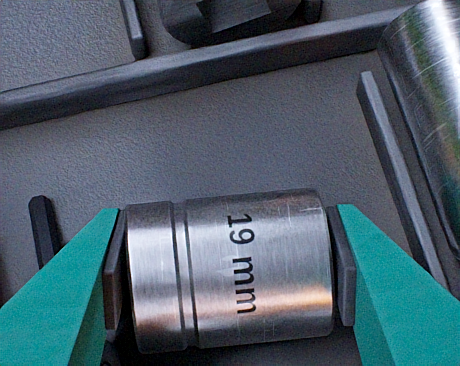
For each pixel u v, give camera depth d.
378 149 0.213
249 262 0.177
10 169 0.214
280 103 0.221
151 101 0.221
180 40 0.217
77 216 0.210
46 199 0.208
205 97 0.221
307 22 0.229
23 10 0.231
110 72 0.211
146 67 0.212
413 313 0.146
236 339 0.183
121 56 0.225
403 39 0.202
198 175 0.214
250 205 0.183
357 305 0.169
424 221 0.200
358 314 0.168
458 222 0.189
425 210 0.210
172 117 0.219
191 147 0.216
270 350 0.198
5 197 0.212
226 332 0.181
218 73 0.218
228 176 0.213
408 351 0.134
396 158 0.205
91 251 0.175
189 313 0.178
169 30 0.213
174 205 0.187
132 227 0.180
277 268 0.177
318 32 0.215
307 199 0.184
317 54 0.221
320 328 0.183
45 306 0.151
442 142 0.193
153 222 0.181
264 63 0.219
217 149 0.216
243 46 0.214
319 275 0.177
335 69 0.224
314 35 0.215
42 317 0.147
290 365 0.197
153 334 0.179
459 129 0.191
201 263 0.177
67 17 0.230
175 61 0.212
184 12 0.208
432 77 0.196
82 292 0.157
